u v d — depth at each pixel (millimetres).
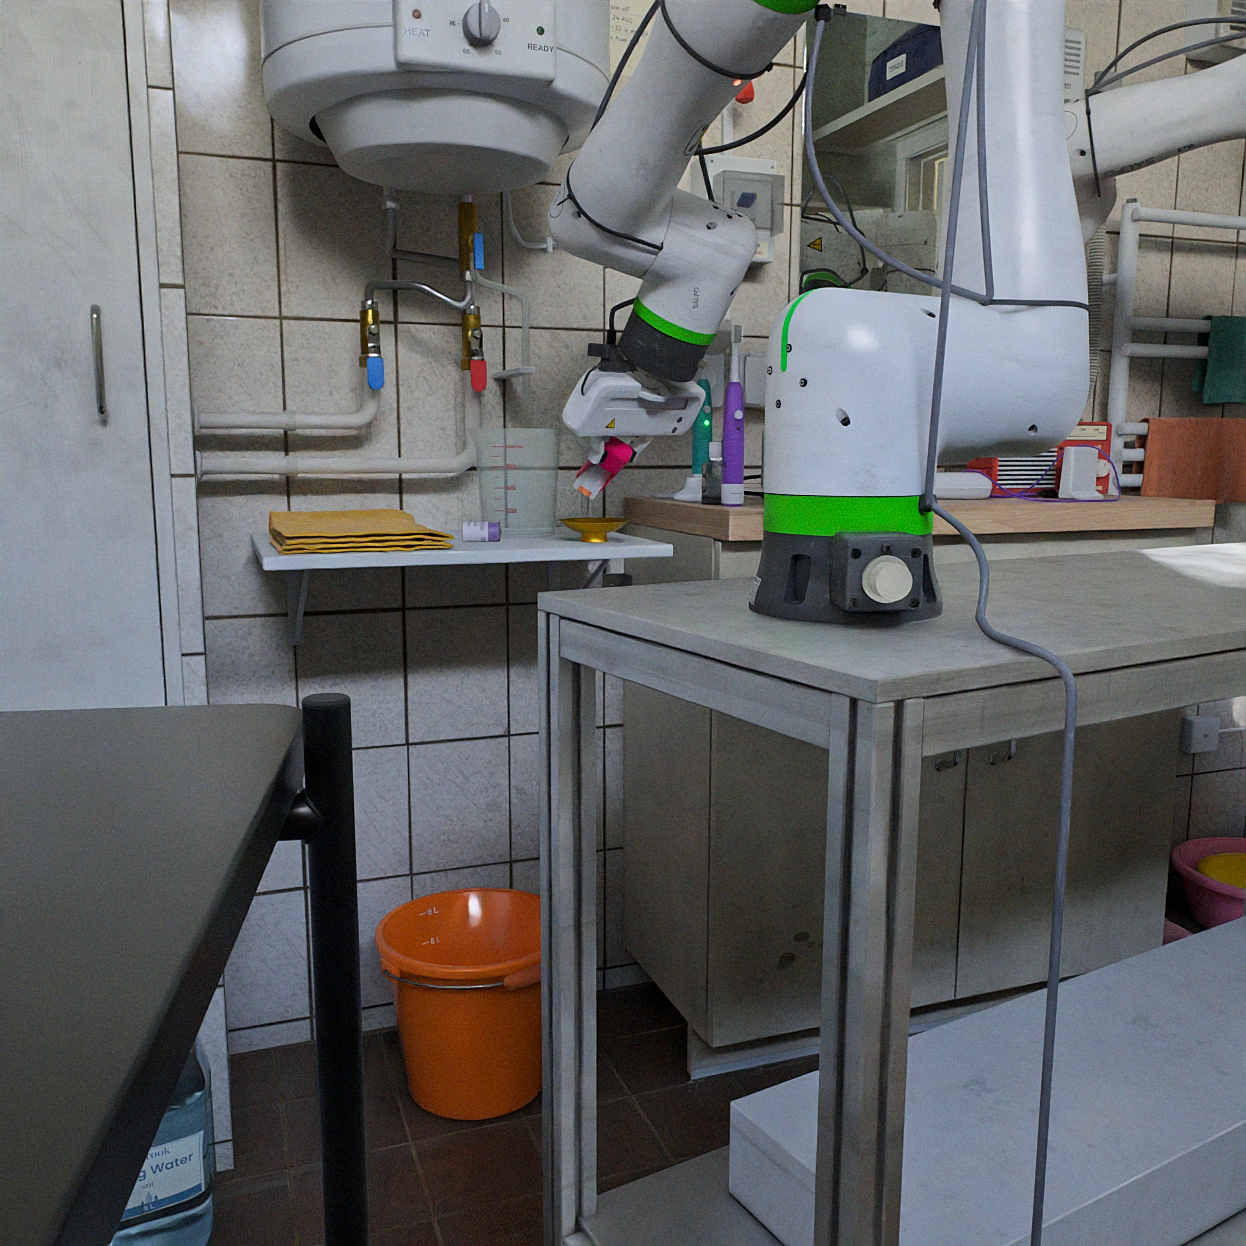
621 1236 1071
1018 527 1549
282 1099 1557
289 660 1608
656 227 1194
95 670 1258
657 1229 1080
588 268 1675
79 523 1230
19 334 1184
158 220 1218
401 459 1554
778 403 865
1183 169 2027
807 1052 1670
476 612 1693
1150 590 1045
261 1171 1401
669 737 1619
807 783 1526
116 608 1256
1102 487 1796
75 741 328
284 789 303
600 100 1299
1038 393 910
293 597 1590
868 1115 693
